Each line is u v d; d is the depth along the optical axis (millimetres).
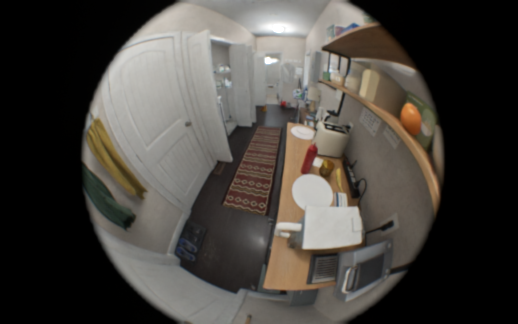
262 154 2040
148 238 513
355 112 596
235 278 729
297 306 313
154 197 716
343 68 619
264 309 292
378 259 78
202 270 738
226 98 2577
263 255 945
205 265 796
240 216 1280
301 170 598
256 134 2499
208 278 676
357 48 199
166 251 693
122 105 256
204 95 1088
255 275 771
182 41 457
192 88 978
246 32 1516
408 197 137
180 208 1073
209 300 305
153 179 708
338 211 221
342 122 820
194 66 801
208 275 706
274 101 4369
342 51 351
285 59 2641
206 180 1658
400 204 175
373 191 385
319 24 653
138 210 494
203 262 819
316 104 1693
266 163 1885
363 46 144
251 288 645
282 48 2356
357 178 562
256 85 3347
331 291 273
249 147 2179
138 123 480
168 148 887
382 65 169
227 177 1702
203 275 691
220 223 1203
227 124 2938
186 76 808
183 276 506
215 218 1244
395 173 243
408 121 73
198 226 1140
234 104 2680
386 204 264
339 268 142
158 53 324
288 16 729
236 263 867
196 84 981
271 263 310
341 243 164
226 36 1044
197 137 1316
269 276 269
